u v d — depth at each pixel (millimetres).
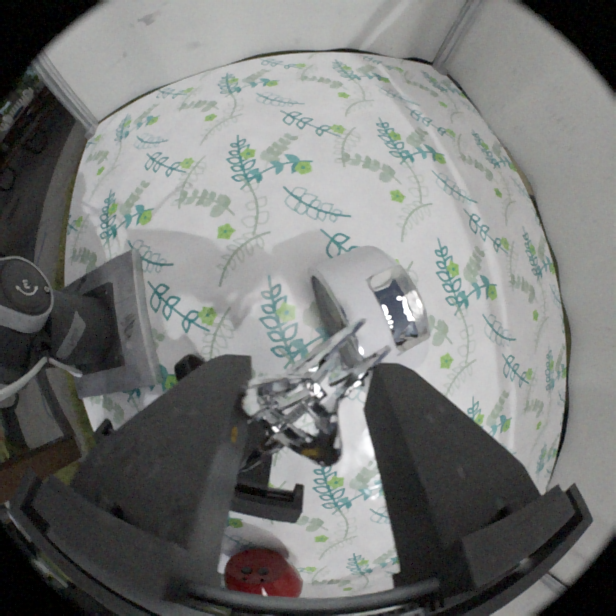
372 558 215
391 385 77
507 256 249
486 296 243
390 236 238
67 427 826
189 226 226
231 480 58
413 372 85
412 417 63
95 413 205
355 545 216
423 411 65
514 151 255
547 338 249
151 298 219
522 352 244
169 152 229
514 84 146
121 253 219
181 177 228
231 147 233
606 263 143
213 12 109
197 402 62
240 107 238
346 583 209
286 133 238
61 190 893
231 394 68
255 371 223
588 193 137
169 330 219
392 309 130
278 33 204
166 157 228
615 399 120
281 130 238
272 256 229
